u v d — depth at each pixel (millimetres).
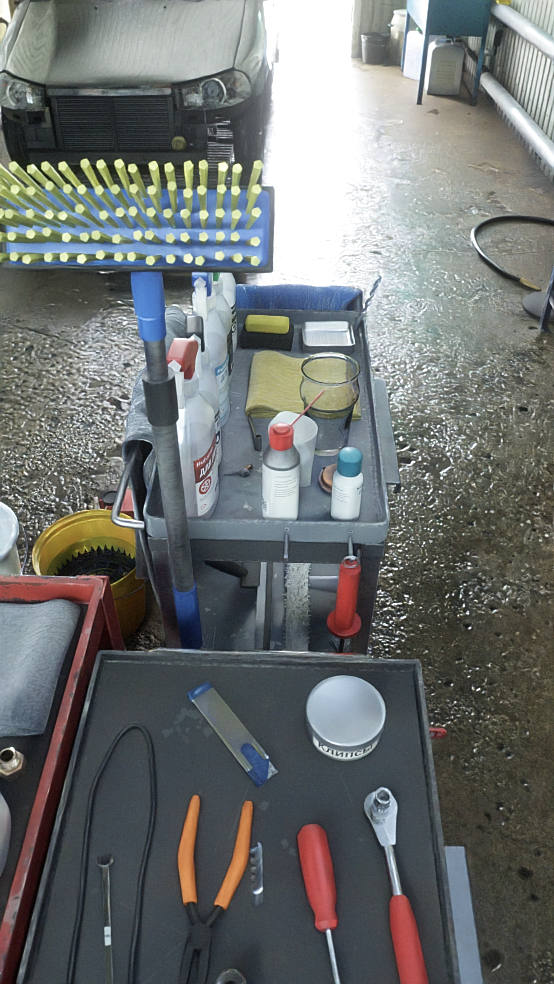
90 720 842
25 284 3546
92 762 801
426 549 2212
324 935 670
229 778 788
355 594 1039
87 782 783
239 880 699
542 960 1376
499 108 5947
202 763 801
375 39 7172
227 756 808
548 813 1600
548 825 1579
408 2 6711
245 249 668
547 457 2546
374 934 671
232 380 1348
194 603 1058
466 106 6121
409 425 2686
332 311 1476
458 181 4674
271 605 1404
